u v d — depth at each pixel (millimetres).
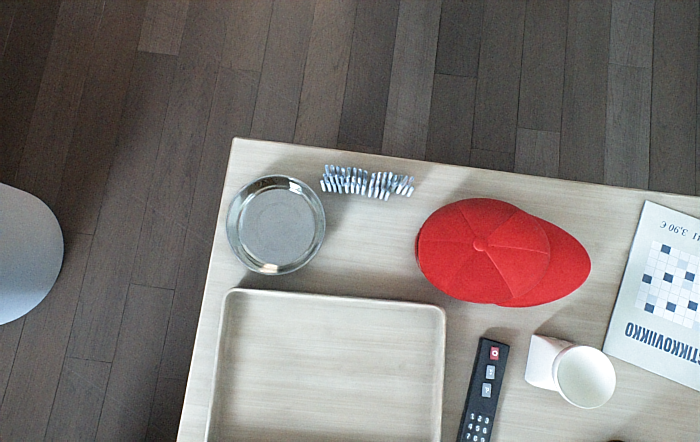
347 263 683
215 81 1215
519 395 650
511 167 1173
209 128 1192
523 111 1199
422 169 708
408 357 653
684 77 1214
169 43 1235
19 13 1250
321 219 672
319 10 1251
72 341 1099
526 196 700
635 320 664
